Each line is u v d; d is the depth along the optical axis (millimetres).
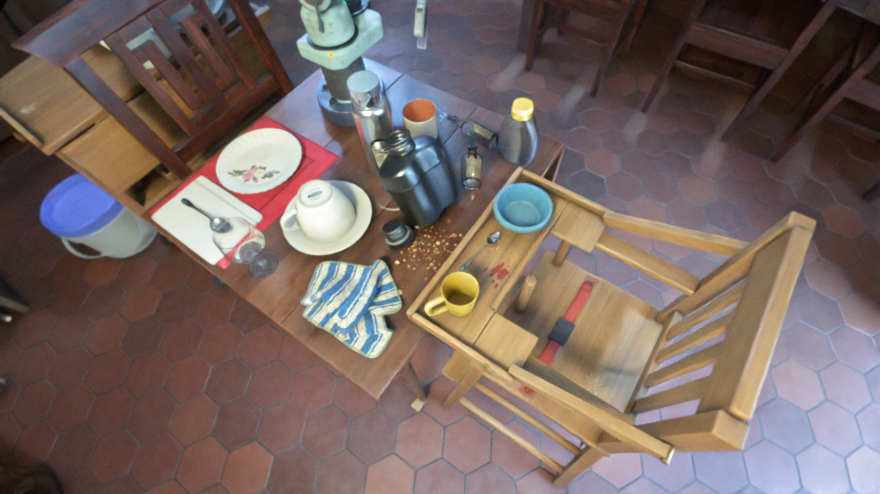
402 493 1241
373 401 1377
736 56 1554
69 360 1499
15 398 1437
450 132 943
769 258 524
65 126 917
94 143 946
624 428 531
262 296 763
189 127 979
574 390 652
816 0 1581
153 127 1039
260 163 916
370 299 708
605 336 870
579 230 781
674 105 1979
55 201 1553
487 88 2104
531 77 2127
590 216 795
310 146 939
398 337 712
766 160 1789
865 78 1362
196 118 986
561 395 585
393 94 1016
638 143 1873
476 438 1306
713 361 536
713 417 420
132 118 867
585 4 1708
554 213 802
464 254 768
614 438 684
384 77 1049
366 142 795
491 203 797
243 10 959
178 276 1650
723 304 603
